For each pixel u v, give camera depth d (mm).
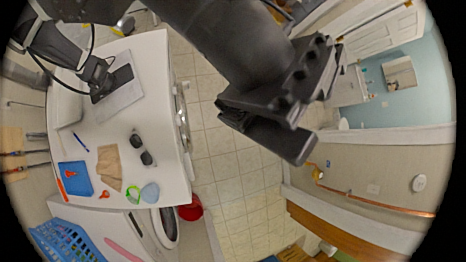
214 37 61
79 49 137
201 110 1411
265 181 1547
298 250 1437
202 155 1377
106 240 256
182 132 630
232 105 106
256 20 56
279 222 1574
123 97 355
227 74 82
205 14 53
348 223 548
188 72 1402
